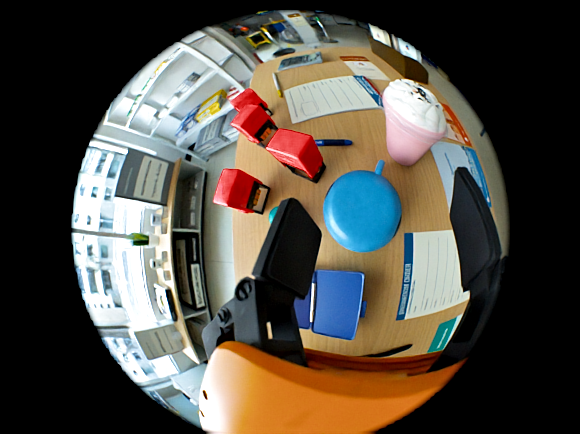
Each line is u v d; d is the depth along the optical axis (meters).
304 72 0.294
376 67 0.206
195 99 0.861
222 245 1.310
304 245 0.075
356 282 0.204
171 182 1.088
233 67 0.626
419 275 0.186
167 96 0.630
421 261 0.187
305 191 0.270
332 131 0.257
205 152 1.353
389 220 0.162
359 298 0.199
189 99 0.825
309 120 0.276
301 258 0.072
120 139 0.554
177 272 1.273
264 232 0.293
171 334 0.932
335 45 1.015
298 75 0.300
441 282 0.163
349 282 0.210
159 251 1.109
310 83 0.273
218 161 1.433
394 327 0.191
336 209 0.187
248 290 0.057
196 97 0.840
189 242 1.214
